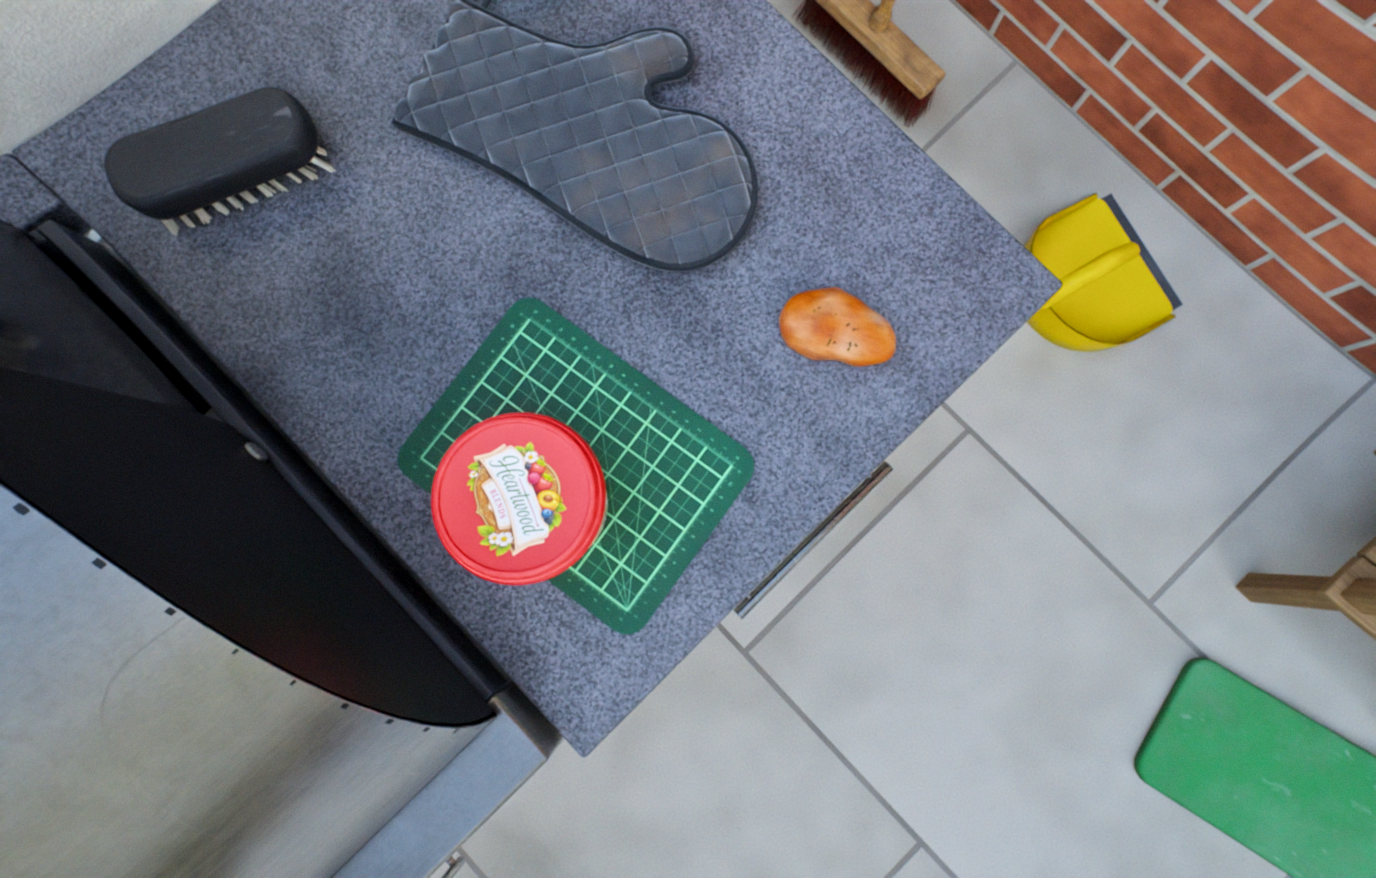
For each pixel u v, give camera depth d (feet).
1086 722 4.907
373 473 2.142
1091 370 5.172
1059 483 5.085
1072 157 5.348
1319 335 5.196
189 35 2.294
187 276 2.210
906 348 2.177
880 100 5.404
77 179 2.244
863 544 5.043
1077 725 4.905
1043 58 5.247
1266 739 4.804
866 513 5.067
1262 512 5.057
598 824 4.848
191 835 1.381
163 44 2.305
